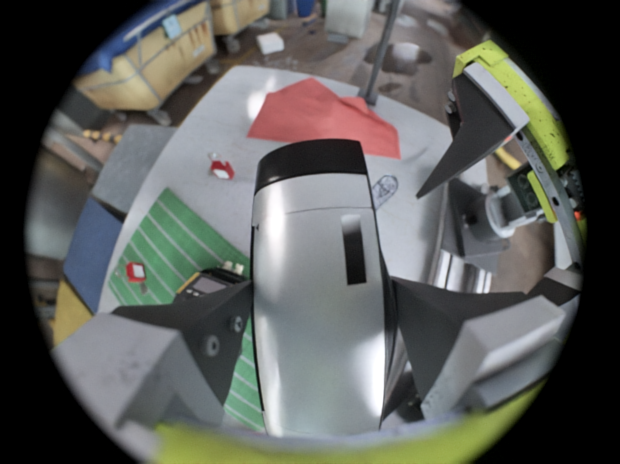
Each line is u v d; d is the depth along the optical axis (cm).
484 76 5.1
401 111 47.7
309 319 8.0
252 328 9.9
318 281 8.2
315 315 8.0
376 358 7.5
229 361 6.3
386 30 26.4
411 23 217.5
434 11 279.5
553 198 5.4
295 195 9.3
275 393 7.8
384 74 158.5
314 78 50.1
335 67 158.8
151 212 40.0
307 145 9.6
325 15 198.4
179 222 39.5
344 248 8.5
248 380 32.5
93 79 71.2
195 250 38.2
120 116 140.3
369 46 175.0
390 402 27.5
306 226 8.8
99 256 53.8
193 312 5.4
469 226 33.4
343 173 9.3
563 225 5.0
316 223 8.8
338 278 8.2
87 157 67.2
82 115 114.0
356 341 7.6
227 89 49.3
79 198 80.2
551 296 5.1
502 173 135.8
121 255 37.5
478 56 5.9
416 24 218.7
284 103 46.3
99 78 70.8
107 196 59.5
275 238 9.2
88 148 142.7
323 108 44.9
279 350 8.1
